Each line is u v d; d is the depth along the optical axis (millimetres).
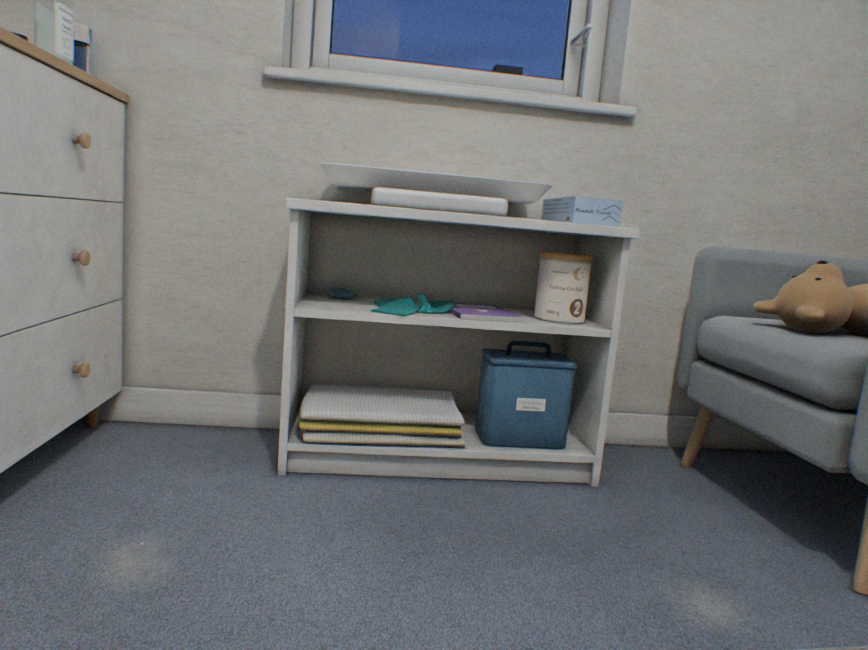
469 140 1644
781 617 1004
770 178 1748
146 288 1618
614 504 1396
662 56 1661
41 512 1139
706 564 1159
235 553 1062
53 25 1231
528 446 1489
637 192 1714
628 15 1641
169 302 1630
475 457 1442
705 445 1846
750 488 1557
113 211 1500
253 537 1120
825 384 1122
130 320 1627
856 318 1302
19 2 1479
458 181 1393
